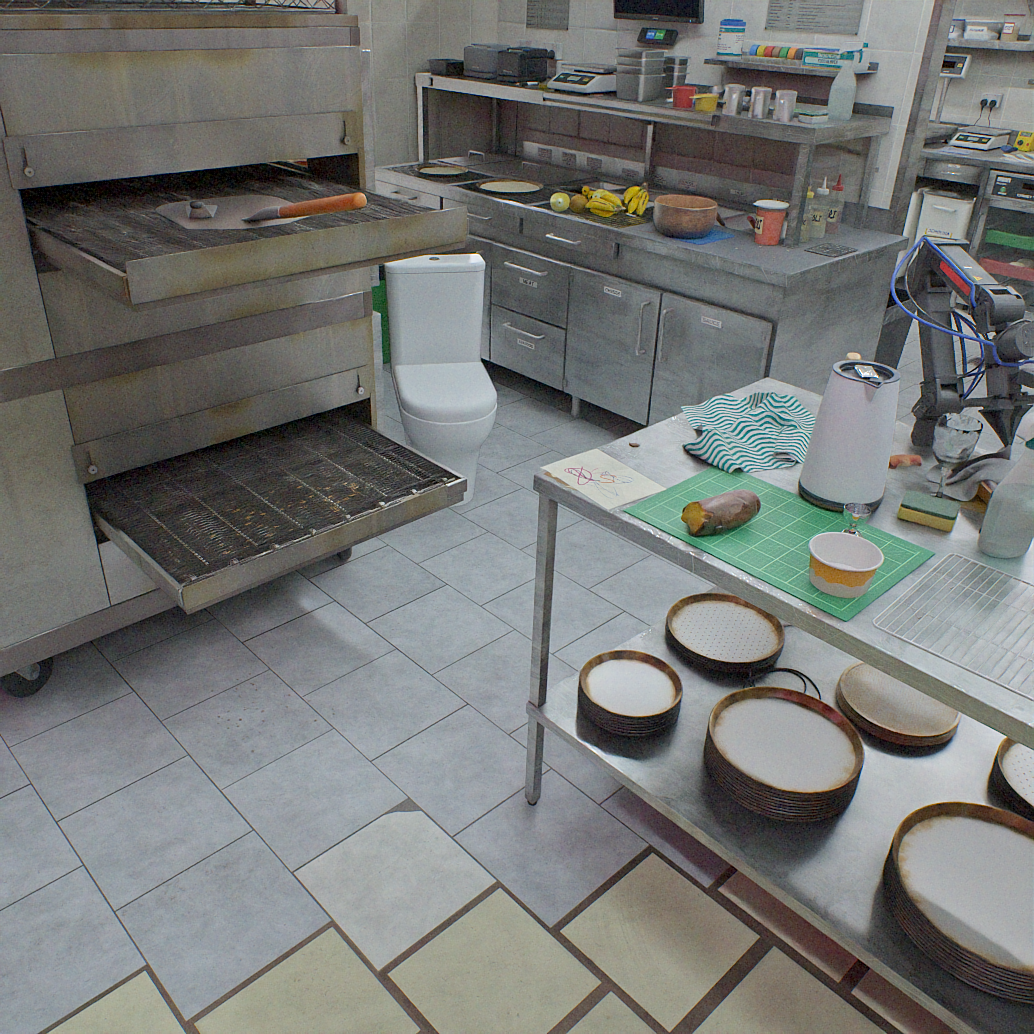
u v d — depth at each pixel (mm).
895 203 3704
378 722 2507
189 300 1810
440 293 3482
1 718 2480
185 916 1977
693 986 1871
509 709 2566
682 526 1668
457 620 2914
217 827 2185
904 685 2201
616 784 2337
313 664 2710
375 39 4482
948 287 1947
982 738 2059
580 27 4545
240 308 2398
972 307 1794
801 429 2052
